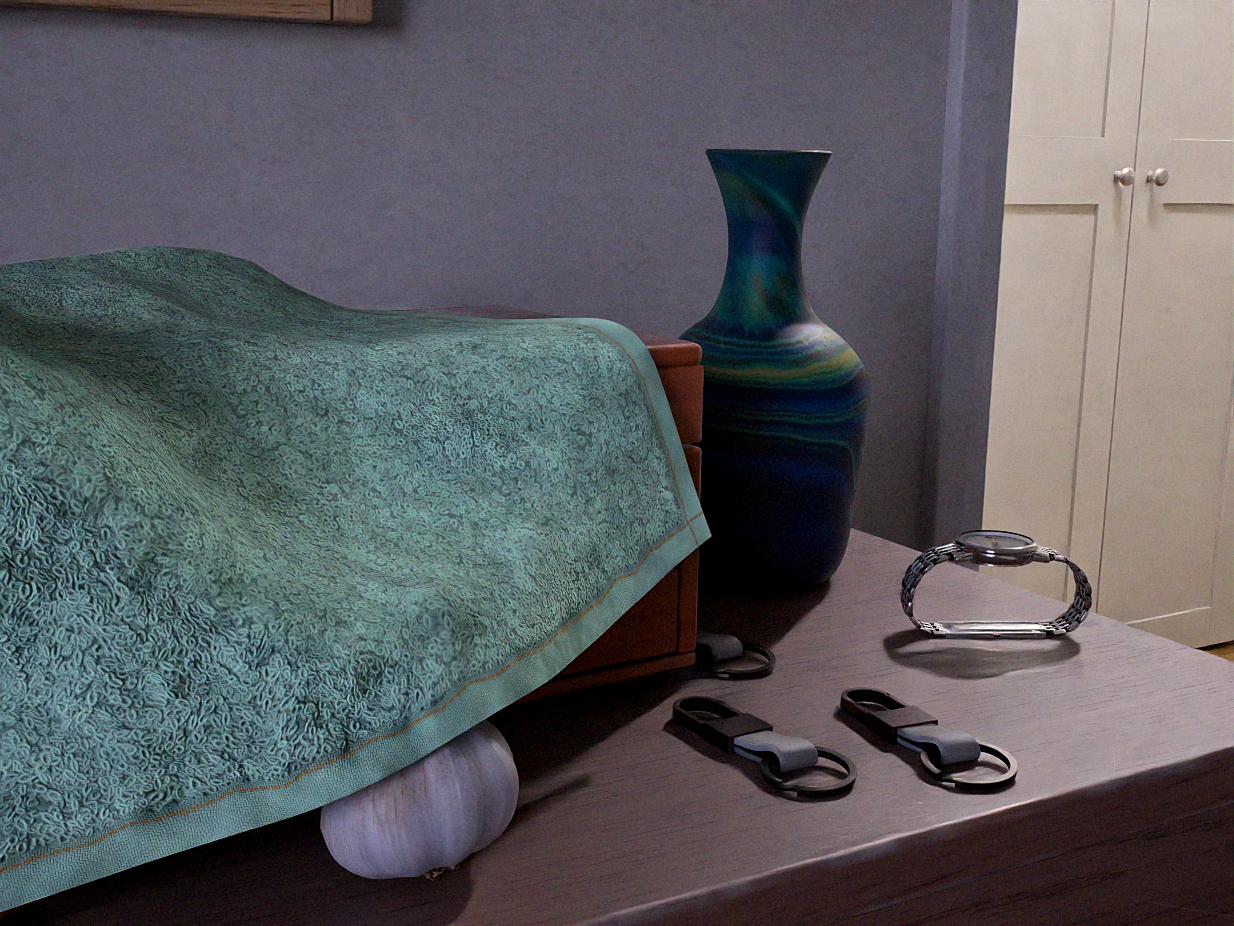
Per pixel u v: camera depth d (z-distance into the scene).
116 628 0.356
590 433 0.505
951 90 1.001
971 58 0.992
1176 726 0.543
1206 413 3.046
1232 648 3.200
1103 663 0.609
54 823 0.354
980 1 0.987
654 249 0.915
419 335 0.515
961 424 1.049
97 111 0.741
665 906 0.410
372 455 0.459
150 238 0.765
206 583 0.372
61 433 0.361
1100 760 0.511
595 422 0.508
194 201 0.773
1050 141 2.684
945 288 1.023
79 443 0.363
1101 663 0.609
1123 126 2.767
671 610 0.566
